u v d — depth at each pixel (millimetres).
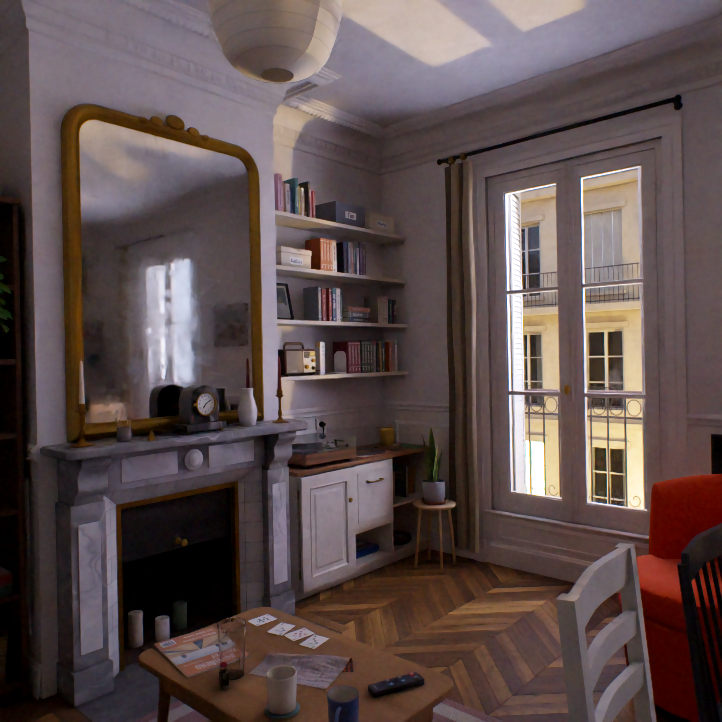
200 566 3487
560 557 3865
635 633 1379
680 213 3369
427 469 4113
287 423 3310
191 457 2964
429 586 3786
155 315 2987
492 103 3902
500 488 4180
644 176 3542
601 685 2626
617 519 3671
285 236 4080
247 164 3390
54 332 2658
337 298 4117
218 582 3394
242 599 3313
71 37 2712
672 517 2779
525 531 4029
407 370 4646
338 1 1893
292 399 4107
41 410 2615
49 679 2625
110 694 2631
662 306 3487
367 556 4096
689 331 3370
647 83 3454
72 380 2677
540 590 3688
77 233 2696
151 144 2983
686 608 1564
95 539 2619
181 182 3100
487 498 4204
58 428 2665
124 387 2868
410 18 2982
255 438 3268
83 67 2763
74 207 2683
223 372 3269
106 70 2841
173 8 2818
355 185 4584
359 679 1861
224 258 3283
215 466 3079
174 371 3058
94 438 2761
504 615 3346
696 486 2801
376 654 2014
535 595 3612
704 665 1548
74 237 2681
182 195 3103
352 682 1844
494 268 4184
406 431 4654
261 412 3417
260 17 1776
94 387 2766
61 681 2612
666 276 3437
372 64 3446
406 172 4625
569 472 3844
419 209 4551
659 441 3509
